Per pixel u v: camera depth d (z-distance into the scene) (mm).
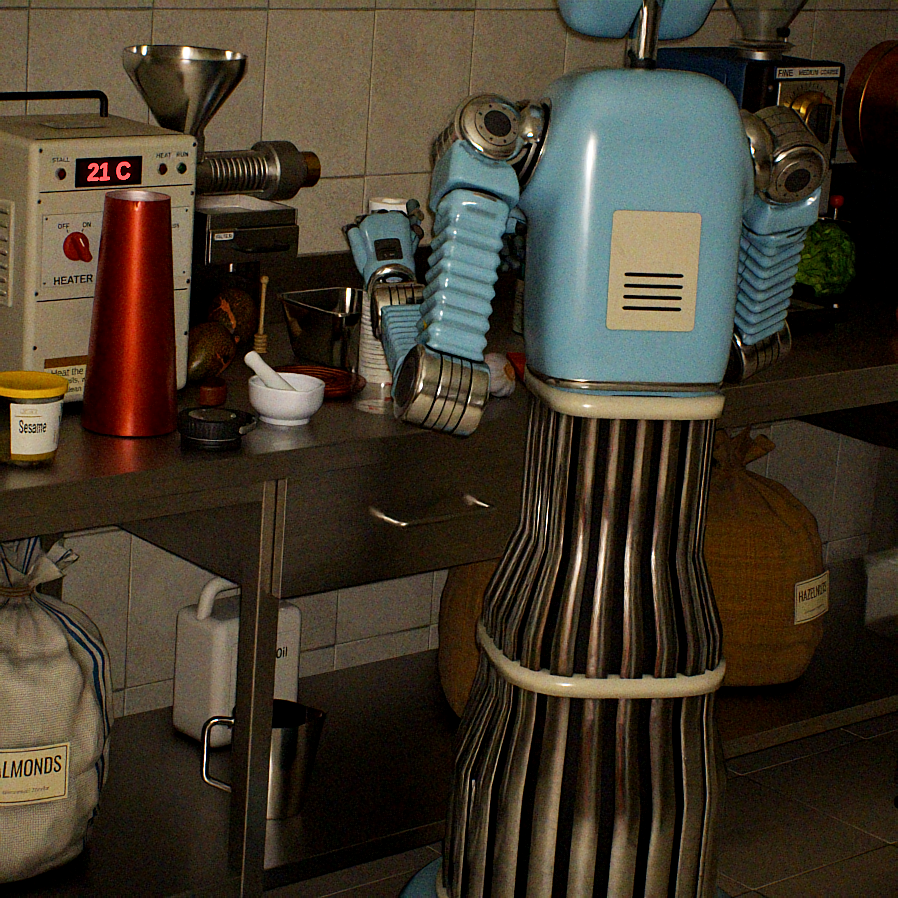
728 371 3237
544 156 2881
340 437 3114
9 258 3061
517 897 3018
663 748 2974
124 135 3110
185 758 3586
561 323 2890
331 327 3447
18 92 3169
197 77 3178
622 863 2970
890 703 4066
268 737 3186
